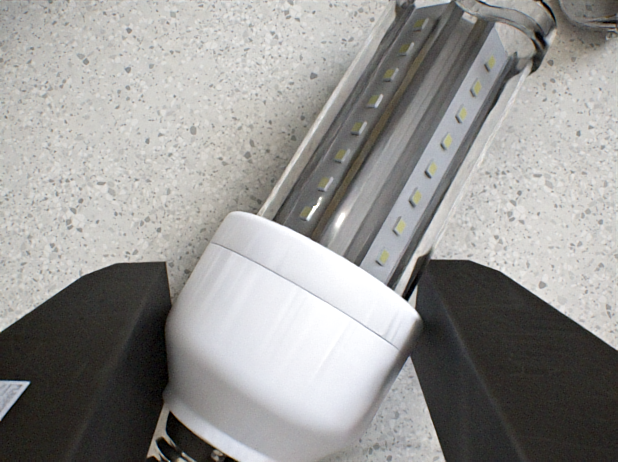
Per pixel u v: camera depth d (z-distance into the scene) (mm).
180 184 130
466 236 128
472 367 72
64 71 134
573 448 58
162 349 96
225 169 130
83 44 135
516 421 61
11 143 131
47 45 135
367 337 81
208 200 129
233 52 135
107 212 129
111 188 129
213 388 79
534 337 77
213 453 83
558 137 131
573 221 128
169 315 91
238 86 133
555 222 128
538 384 68
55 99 133
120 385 73
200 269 90
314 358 78
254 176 130
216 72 134
